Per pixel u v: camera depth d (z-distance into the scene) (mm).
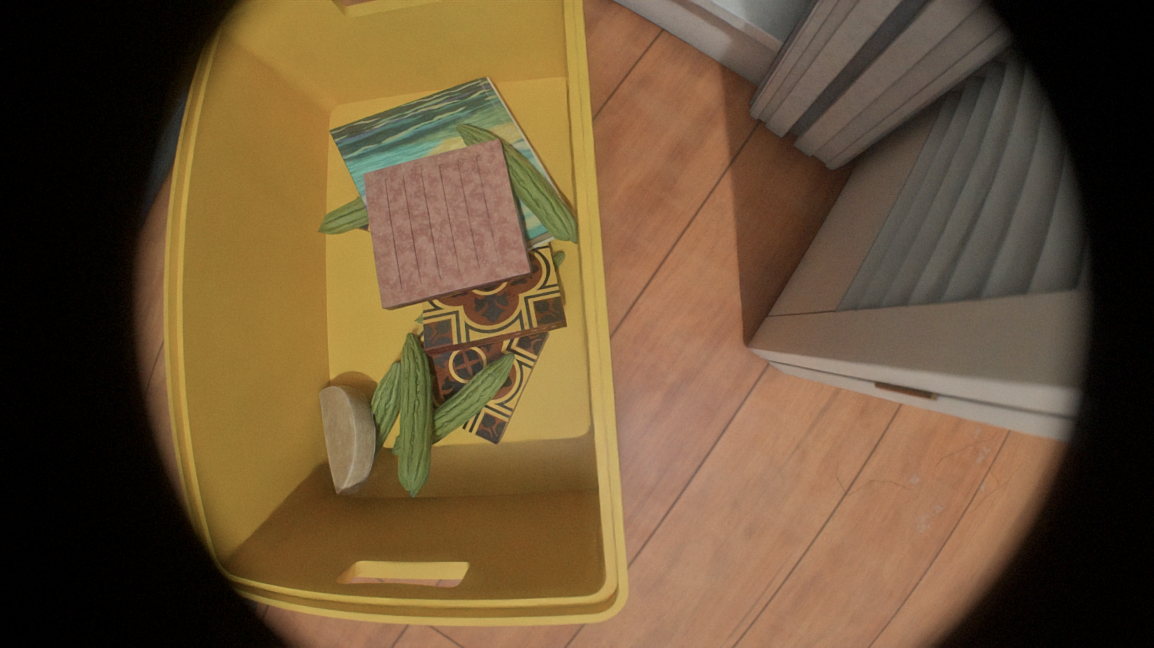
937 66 331
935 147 368
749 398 542
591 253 324
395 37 445
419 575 359
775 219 561
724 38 527
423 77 527
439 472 520
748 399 542
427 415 457
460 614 296
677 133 570
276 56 431
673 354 546
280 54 432
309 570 335
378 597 302
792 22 457
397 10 405
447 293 411
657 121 571
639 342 547
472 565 354
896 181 398
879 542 527
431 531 421
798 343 398
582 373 530
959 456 536
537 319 451
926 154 370
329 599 301
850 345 308
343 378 528
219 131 364
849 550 526
